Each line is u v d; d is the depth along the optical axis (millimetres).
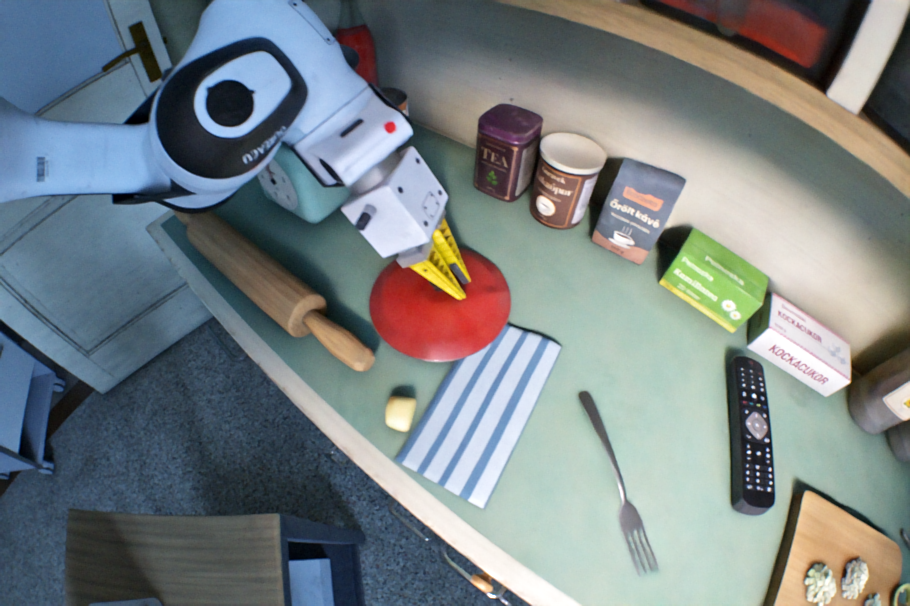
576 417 395
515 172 535
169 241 537
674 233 529
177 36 893
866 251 331
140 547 425
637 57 397
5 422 835
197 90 190
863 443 355
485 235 542
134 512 1010
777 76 133
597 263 518
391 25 588
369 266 506
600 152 484
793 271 426
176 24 866
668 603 284
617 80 434
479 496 347
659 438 380
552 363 428
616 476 349
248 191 599
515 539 326
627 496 346
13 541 828
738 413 372
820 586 246
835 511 298
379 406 399
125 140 249
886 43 83
